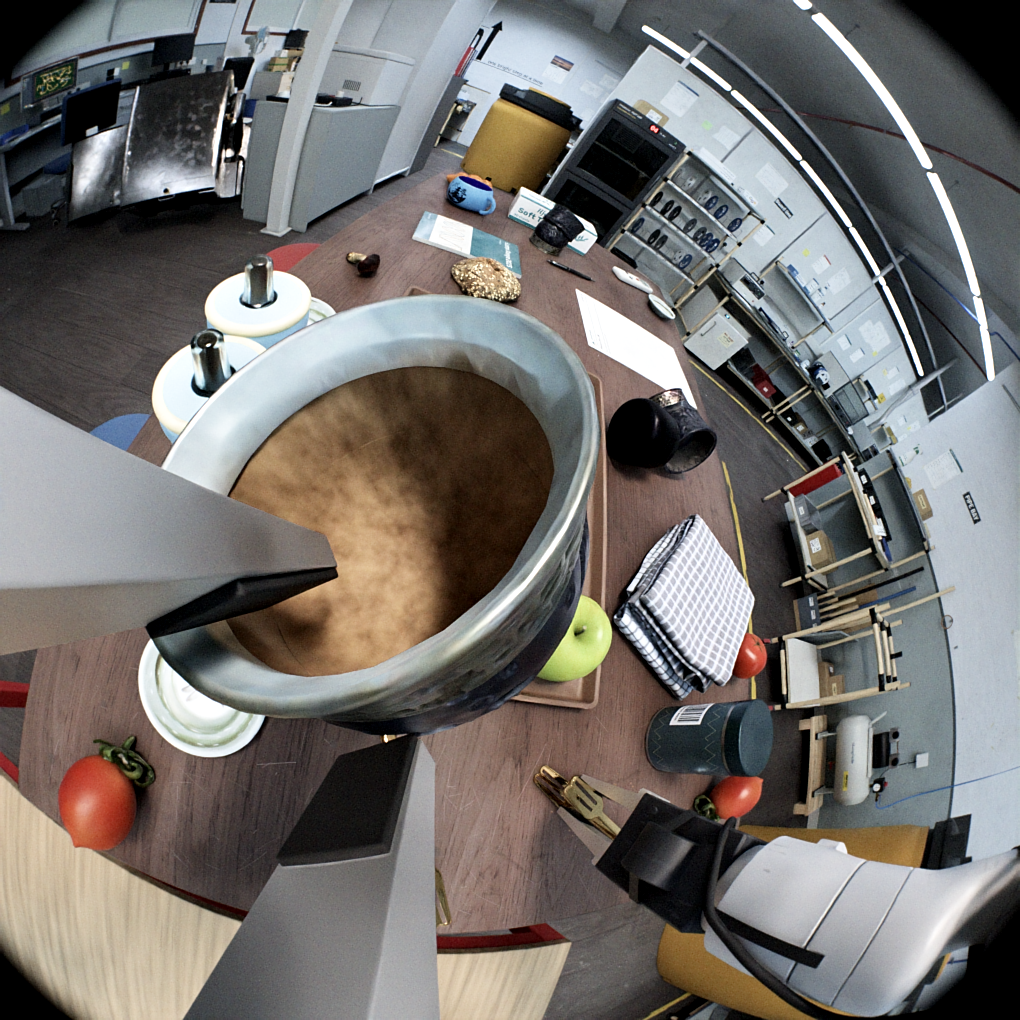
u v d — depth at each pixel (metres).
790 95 1.113
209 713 0.181
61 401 0.662
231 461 0.071
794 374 3.377
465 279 0.496
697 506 0.538
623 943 0.724
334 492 0.107
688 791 0.321
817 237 1.969
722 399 2.903
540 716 0.295
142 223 1.024
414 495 0.119
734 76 1.468
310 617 0.092
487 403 0.086
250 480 0.079
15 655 0.379
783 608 2.012
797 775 1.488
